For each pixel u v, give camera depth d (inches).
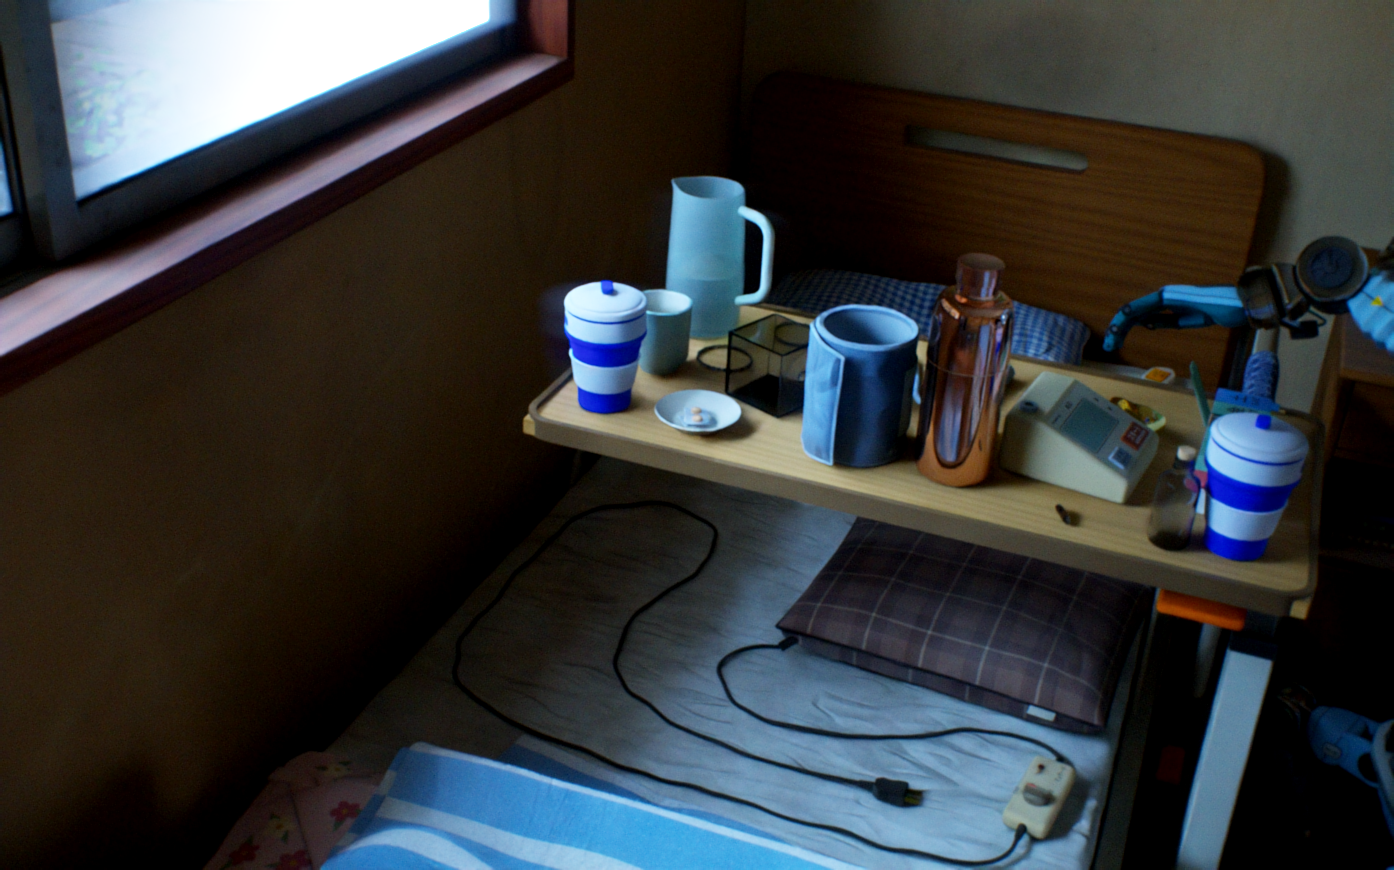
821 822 64.37
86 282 53.20
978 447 59.90
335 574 71.68
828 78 107.21
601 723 69.54
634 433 63.65
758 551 82.84
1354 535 92.40
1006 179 104.91
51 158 52.59
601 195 91.96
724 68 107.86
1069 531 58.51
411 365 74.35
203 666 63.14
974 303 57.77
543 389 89.87
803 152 109.47
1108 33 101.18
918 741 69.38
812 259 112.69
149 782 61.29
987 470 60.87
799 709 71.19
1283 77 98.40
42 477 51.90
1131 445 61.64
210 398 59.79
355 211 66.78
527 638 74.83
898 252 110.00
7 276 53.13
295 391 65.30
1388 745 76.24
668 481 88.83
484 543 86.61
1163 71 100.92
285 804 57.30
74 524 53.90
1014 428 61.18
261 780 69.31
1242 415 56.64
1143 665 80.05
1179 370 106.08
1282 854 86.34
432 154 70.58
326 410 67.94
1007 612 72.40
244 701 66.61
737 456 62.37
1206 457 56.62
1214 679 100.41
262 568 65.76
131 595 57.73
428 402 76.79
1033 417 60.87
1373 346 88.74
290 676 69.79
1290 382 106.43
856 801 65.90
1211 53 99.37
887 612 72.72
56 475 52.52
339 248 66.20
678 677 72.74
